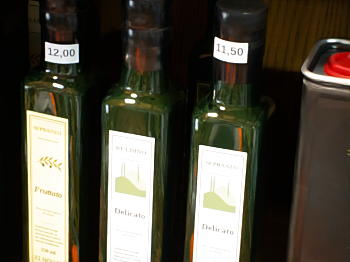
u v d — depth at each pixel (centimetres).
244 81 60.1
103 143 63.4
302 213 60.1
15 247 71.2
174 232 66.9
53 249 68.3
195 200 63.1
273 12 77.4
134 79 61.7
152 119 61.5
